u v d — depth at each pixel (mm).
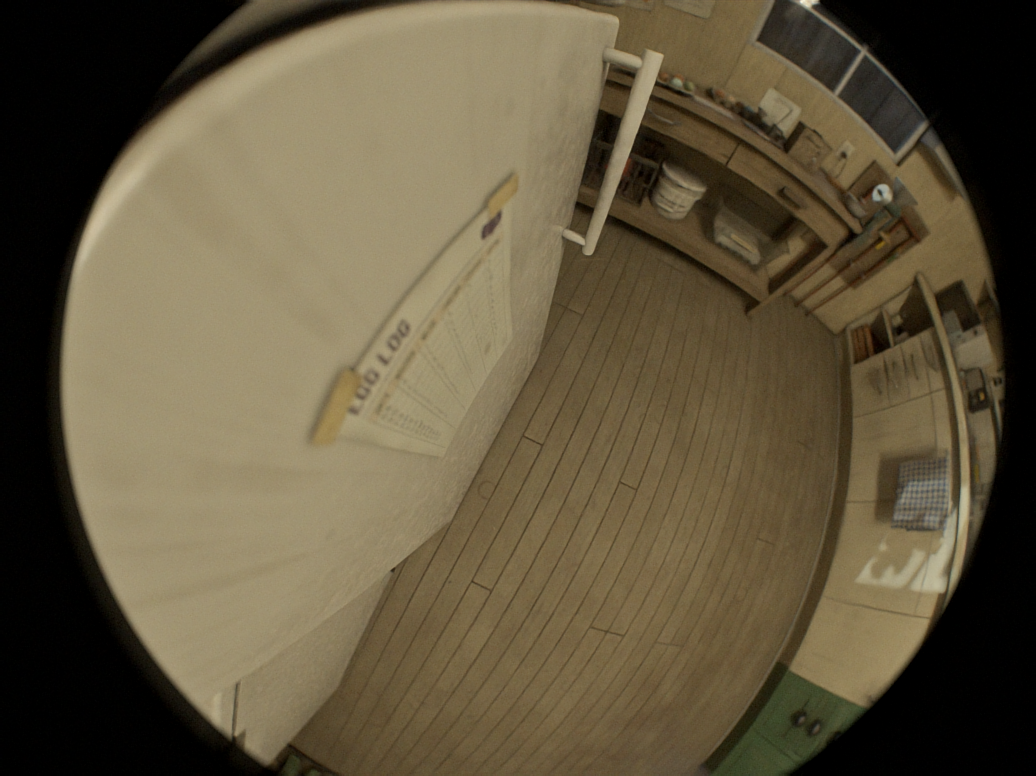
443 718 610
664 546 946
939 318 454
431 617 796
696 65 664
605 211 367
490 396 548
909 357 680
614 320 1248
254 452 81
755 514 997
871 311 1041
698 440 1097
